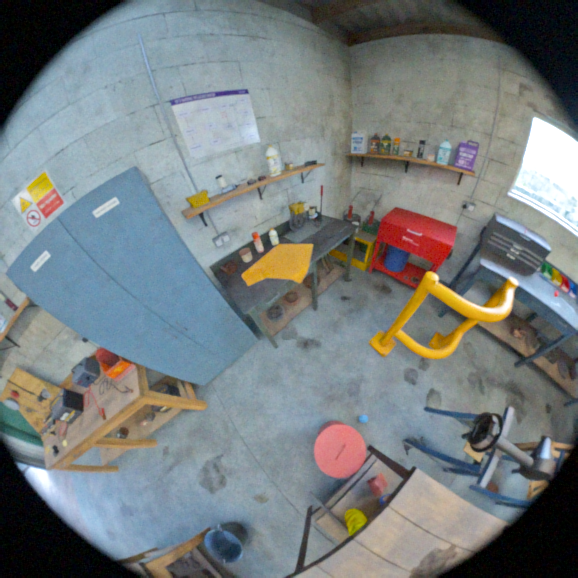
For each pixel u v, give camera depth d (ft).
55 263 1.134
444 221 4.969
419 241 4.609
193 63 1.610
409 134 4.050
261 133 3.483
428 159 3.848
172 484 2.617
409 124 3.813
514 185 2.438
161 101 1.762
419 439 2.896
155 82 1.474
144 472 2.718
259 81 2.595
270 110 3.232
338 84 3.759
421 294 2.795
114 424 2.083
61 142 0.935
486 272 3.117
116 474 2.373
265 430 3.842
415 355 4.527
